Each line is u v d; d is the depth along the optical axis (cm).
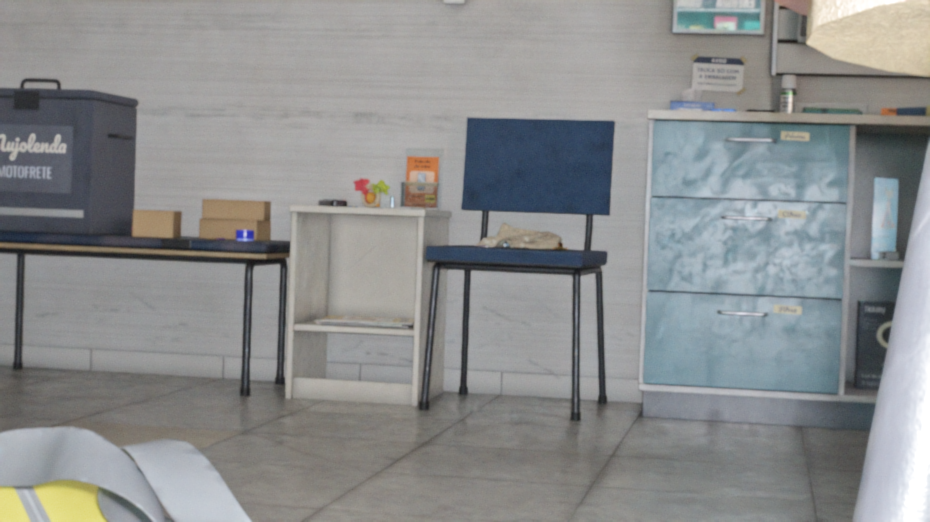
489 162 482.1
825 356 436.4
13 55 523.5
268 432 393.0
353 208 458.5
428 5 497.4
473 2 494.7
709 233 440.2
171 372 515.0
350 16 502.1
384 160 501.1
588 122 475.4
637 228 487.0
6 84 524.2
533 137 479.3
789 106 469.5
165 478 103.3
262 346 510.0
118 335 518.9
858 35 36.9
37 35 521.8
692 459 374.3
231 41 509.5
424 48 497.9
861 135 472.9
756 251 438.0
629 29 486.0
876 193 451.4
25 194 478.2
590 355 490.5
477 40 494.8
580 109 489.3
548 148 477.8
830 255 434.3
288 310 463.9
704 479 345.7
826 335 436.2
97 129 477.5
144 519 124.2
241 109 509.4
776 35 475.8
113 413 417.4
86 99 474.5
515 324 494.6
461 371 490.1
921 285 31.9
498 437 399.2
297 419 419.0
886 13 33.0
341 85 503.2
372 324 466.1
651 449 388.2
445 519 289.5
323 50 504.0
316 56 504.5
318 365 492.1
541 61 491.2
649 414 451.6
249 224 482.5
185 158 513.3
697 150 441.5
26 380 485.4
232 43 509.5
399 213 456.1
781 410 444.8
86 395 453.7
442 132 497.5
